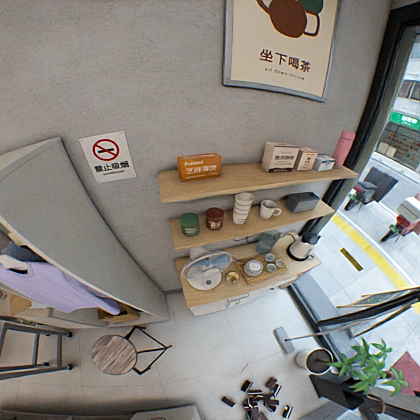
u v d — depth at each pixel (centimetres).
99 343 65.0
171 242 93.1
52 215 32.0
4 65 15.7
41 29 13.6
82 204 49.2
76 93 30.9
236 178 53.9
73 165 46.2
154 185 62.4
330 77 41.1
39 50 17.5
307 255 101.0
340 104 52.8
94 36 20.5
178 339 119.2
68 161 42.5
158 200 68.4
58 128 35.9
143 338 116.9
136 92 36.7
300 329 120.8
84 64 25.6
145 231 80.3
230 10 21.2
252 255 110.1
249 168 61.0
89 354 92.2
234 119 50.9
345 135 54.7
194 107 44.7
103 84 31.9
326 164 61.6
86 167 48.4
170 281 139.5
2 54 13.4
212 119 49.2
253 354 104.7
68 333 101.4
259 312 142.3
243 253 111.7
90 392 59.6
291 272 96.9
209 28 26.0
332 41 29.2
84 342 101.7
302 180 54.6
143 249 91.3
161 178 53.8
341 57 35.1
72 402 47.0
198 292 87.8
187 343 116.1
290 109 51.7
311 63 37.0
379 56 32.8
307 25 25.3
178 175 55.4
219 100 44.7
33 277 40.4
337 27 24.3
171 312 143.4
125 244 83.7
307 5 19.4
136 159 52.5
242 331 126.0
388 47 26.7
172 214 76.7
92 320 101.6
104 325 114.2
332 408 41.6
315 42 30.3
